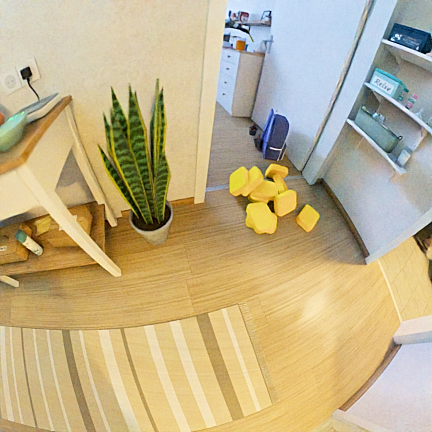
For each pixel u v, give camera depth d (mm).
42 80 308
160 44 385
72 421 321
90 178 696
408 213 607
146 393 526
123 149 445
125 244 977
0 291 623
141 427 397
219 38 395
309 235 1094
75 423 319
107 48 334
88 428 323
